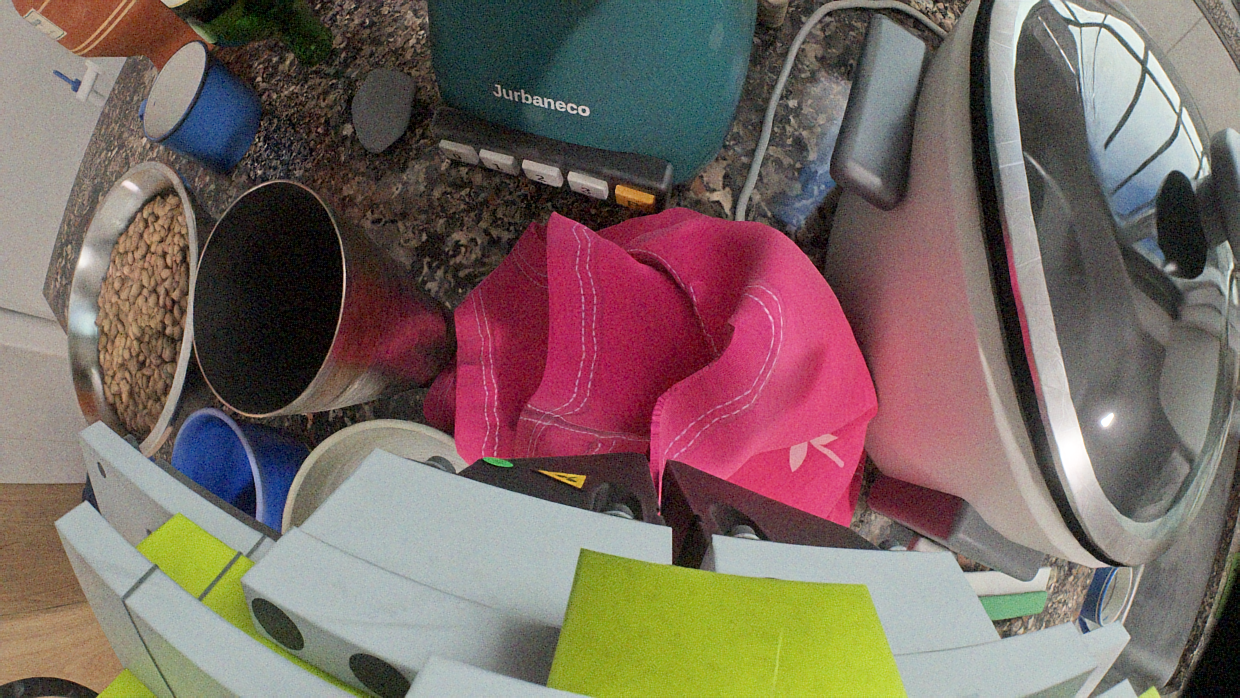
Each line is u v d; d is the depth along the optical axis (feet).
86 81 1.033
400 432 0.817
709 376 0.414
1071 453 0.254
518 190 1.029
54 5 0.716
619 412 0.639
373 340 0.579
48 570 2.080
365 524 0.171
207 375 0.525
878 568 0.171
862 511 0.791
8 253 1.244
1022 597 0.607
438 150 1.081
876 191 0.499
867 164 0.497
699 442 0.456
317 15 1.254
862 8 0.972
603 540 0.188
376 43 1.181
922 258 0.453
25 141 1.208
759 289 0.464
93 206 1.363
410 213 1.065
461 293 1.010
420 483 0.203
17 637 1.370
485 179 1.047
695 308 0.620
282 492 0.803
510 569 0.165
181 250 0.921
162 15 1.047
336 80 1.183
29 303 1.411
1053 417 0.269
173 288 0.914
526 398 0.763
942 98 0.416
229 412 1.066
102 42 0.935
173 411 0.766
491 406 0.764
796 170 0.936
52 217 1.465
